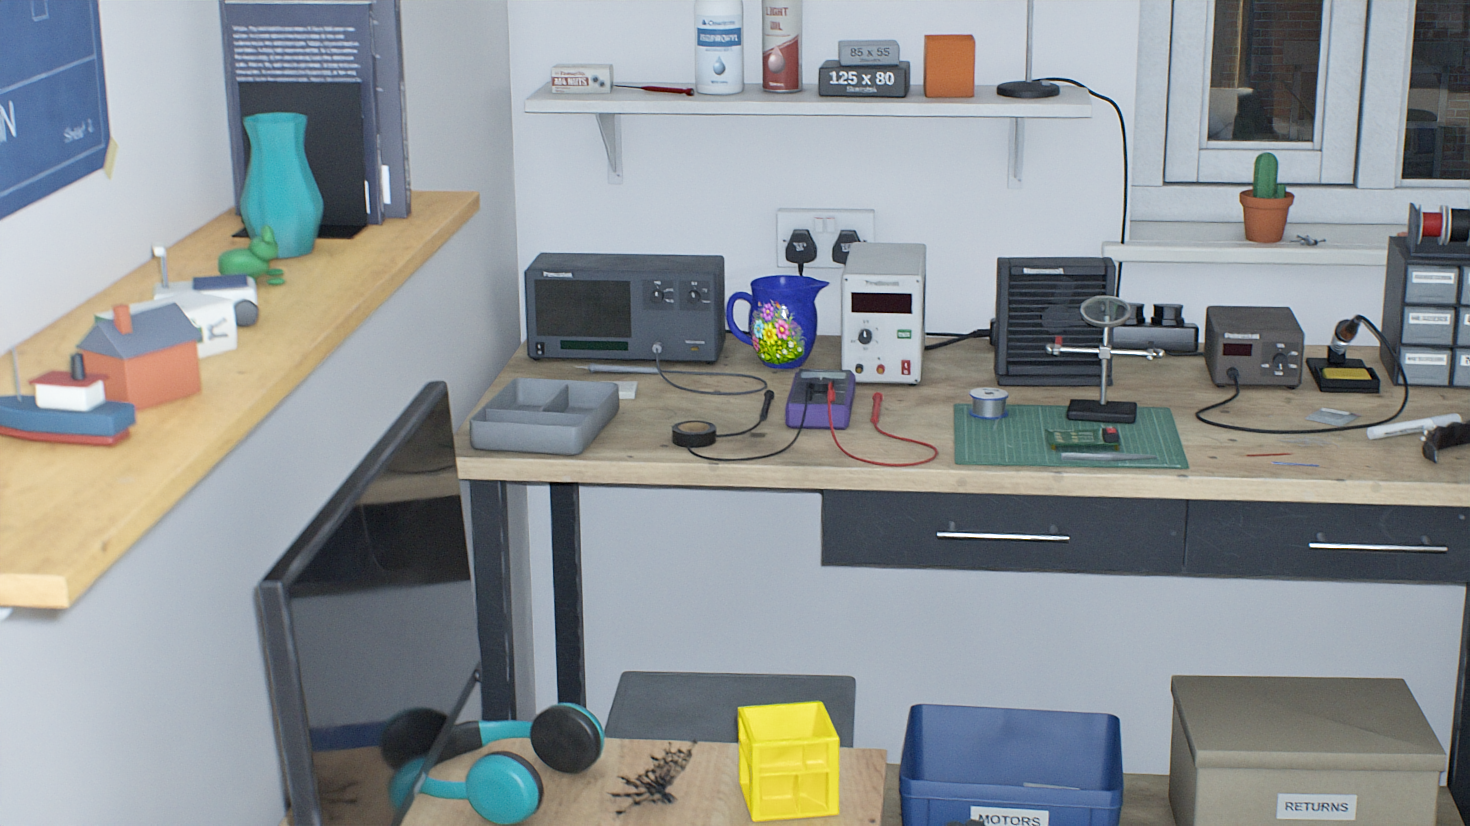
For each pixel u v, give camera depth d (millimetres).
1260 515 2731
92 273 1726
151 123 1842
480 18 3054
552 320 3158
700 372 3110
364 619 1859
